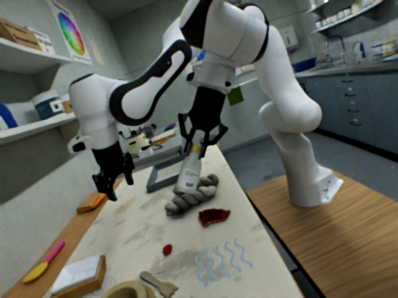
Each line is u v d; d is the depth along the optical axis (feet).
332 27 9.097
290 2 10.876
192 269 1.557
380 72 5.517
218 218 1.936
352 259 1.779
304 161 2.518
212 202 2.313
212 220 1.944
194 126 1.789
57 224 3.008
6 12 3.581
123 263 1.886
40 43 3.284
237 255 1.533
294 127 2.262
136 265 1.804
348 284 1.600
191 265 1.597
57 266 2.165
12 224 2.314
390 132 5.915
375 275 1.593
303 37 11.383
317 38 10.496
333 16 8.126
